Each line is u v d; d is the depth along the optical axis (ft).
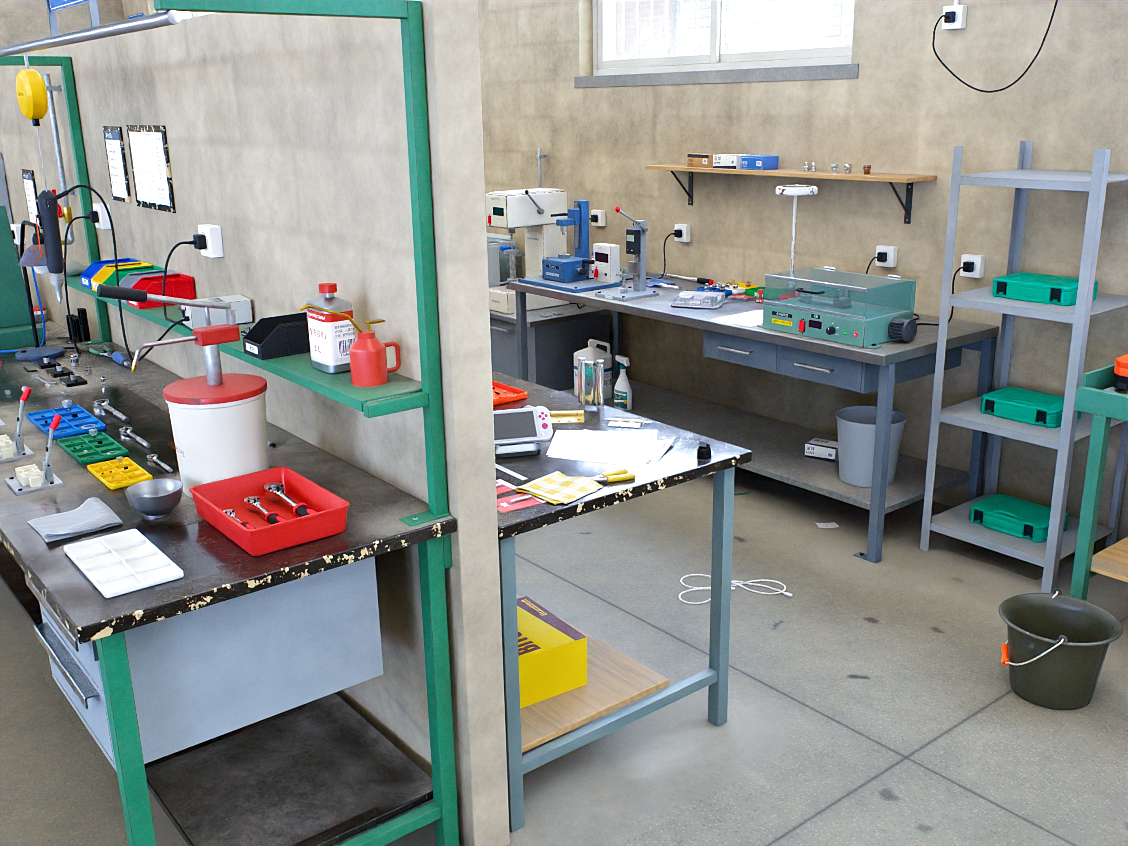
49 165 13.761
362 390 7.086
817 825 8.414
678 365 18.645
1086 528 10.849
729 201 16.989
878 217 14.894
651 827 8.428
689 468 8.651
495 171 21.775
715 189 17.173
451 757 7.830
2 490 7.962
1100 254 12.611
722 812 8.589
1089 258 11.124
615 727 8.910
